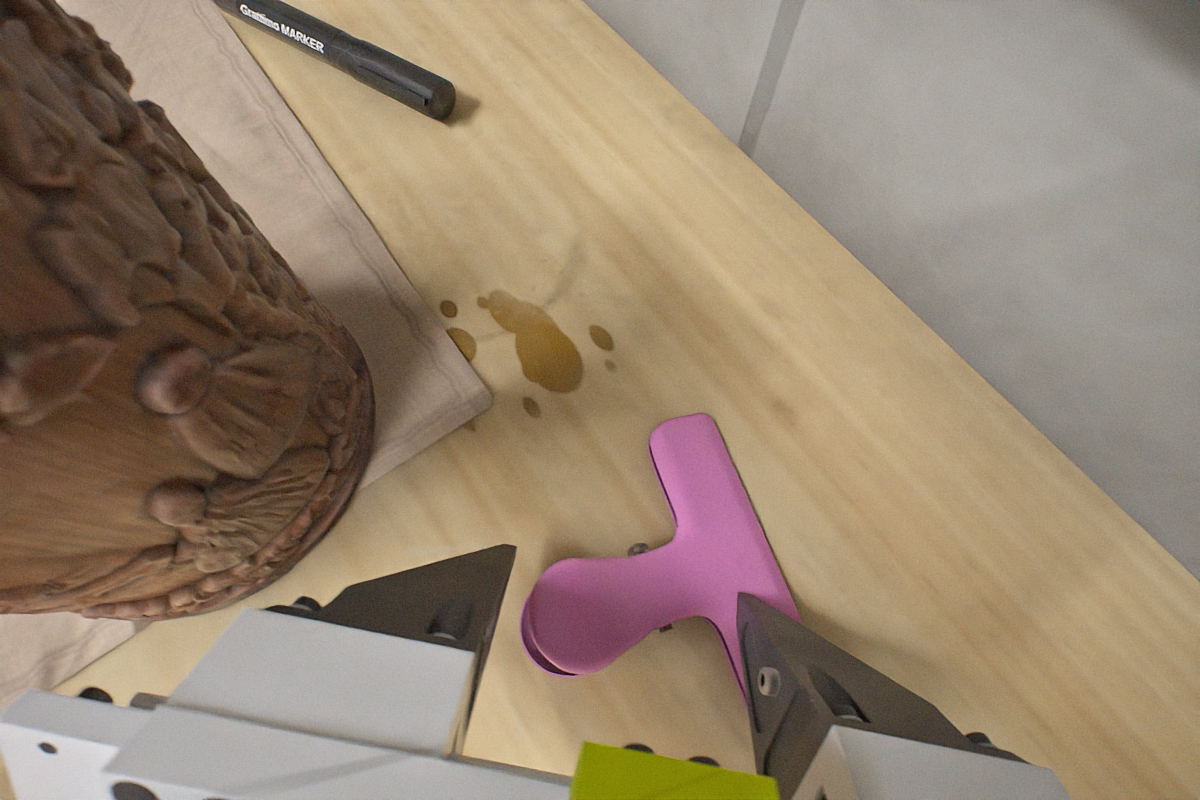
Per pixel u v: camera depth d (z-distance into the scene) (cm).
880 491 19.3
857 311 21.9
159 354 10.7
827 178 21.8
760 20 20.3
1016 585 18.2
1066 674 17.3
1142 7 12.1
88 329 9.3
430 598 12.5
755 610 15.9
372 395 19.9
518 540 18.7
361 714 9.0
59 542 11.3
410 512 19.1
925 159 18.1
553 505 19.1
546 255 22.9
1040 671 17.3
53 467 9.9
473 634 11.3
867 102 18.6
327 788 7.9
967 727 16.7
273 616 10.3
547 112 25.7
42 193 8.3
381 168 24.5
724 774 8.1
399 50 27.2
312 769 8.0
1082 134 14.2
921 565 18.4
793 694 12.4
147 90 26.1
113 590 13.6
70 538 11.4
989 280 18.5
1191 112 12.4
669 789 7.8
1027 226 16.6
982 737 11.5
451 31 27.7
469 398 20.4
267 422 13.8
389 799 7.9
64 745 8.9
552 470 19.6
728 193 24.0
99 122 9.2
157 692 17.1
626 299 22.1
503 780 8.4
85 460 10.3
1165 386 15.9
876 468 19.6
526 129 25.3
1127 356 16.3
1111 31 12.7
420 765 8.4
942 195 18.3
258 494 14.5
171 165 11.0
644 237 23.2
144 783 7.5
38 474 9.8
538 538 18.7
